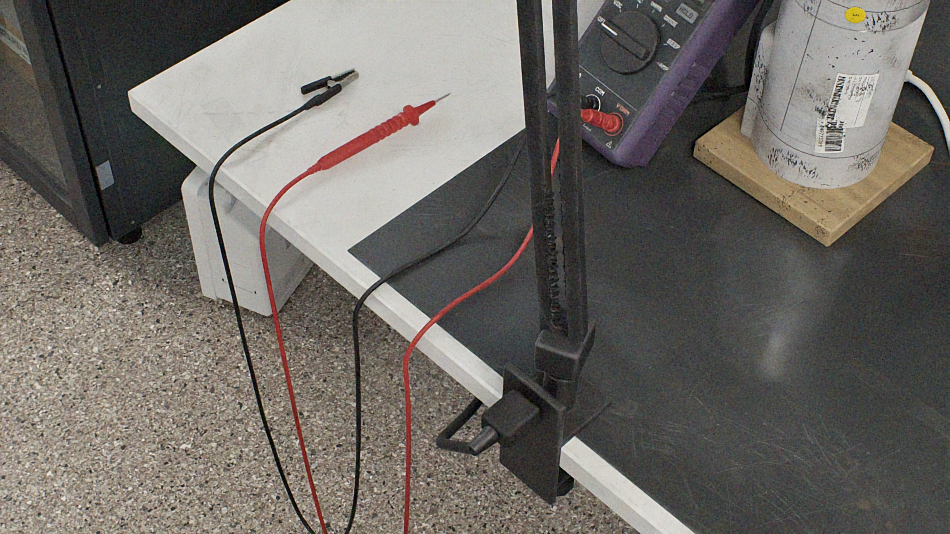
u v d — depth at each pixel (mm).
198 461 2008
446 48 1112
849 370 908
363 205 998
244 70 1090
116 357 2127
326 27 1126
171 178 2212
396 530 1941
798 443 870
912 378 904
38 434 2033
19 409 2061
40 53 1896
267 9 2156
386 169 1022
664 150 1038
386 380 2109
